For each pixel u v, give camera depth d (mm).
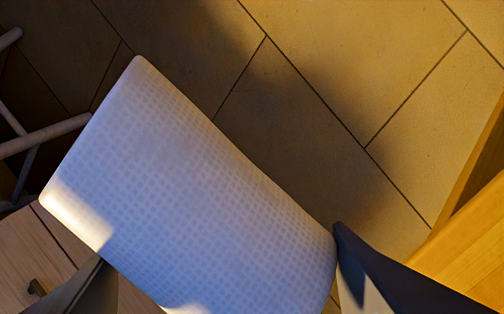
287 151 1392
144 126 150
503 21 1079
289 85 1339
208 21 1397
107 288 171
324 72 1286
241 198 158
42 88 1757
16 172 1940
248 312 158
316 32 1268
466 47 1124
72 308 142
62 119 1753
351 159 1314
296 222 167
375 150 1279
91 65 1630
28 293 1275
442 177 1222
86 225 153
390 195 1292
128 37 1534
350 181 1332
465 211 380
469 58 1127
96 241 156
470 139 1171
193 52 1445
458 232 385
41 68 1735
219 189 156
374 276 144
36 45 1717
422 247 404
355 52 1238
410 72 1192
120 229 151
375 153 1281
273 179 1436
